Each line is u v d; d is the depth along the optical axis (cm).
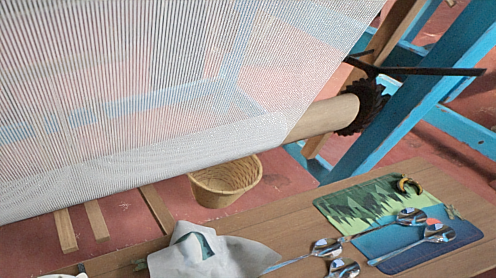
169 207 117.1
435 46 59.1
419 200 41.9
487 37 52.8
